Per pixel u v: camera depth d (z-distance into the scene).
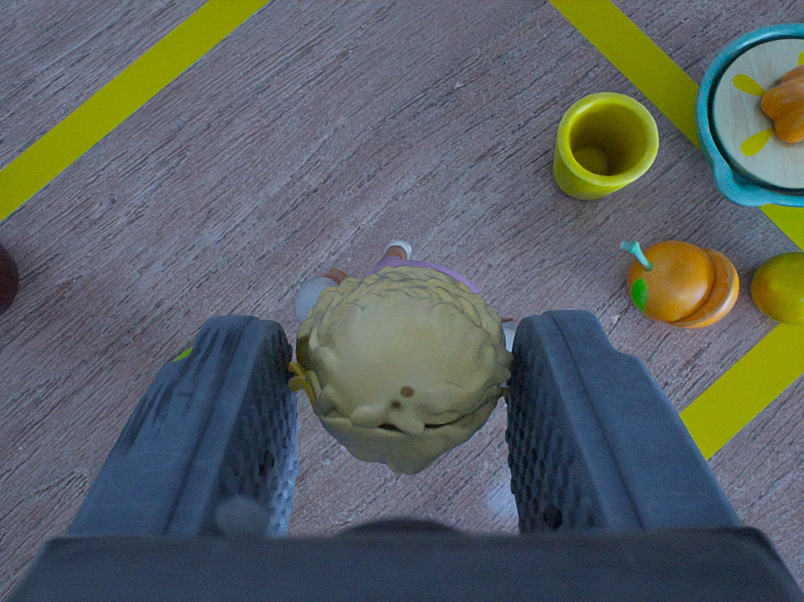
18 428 0.399
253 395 0.079
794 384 0.369
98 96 0.430
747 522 0.360
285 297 0.399
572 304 0.386
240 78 0.424
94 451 0.394
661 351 0.378
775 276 0.344
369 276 0.101
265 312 0.399
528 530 0.090
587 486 0.063
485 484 0.374
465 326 0.082
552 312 0.089
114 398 0.398
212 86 0.425
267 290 0.401
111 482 0.061
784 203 0.338
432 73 0.415
